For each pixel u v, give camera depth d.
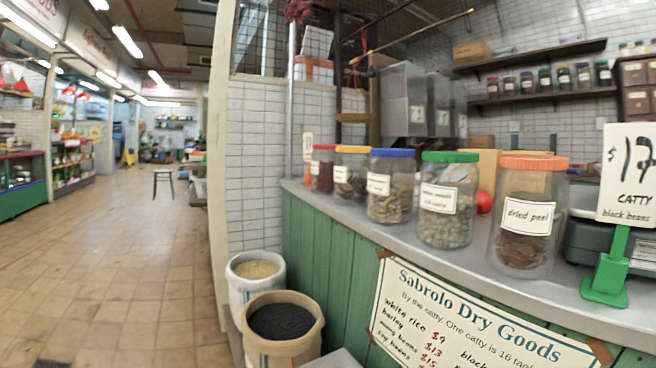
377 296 0.406
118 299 0.866
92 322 0.624
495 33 1.453
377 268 0.420
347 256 0.521
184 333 0.775
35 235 1.108
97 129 3.996
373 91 1.211
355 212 0.539
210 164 0.864
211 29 3.010
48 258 0.929
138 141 6.650
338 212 0.553
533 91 1.113
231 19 0.904
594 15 0.665
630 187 0.086
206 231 2.073
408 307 0.328
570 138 0.937
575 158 0.895
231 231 0.893
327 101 1.120
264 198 0.964
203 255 1.597
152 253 1.478
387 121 1.177
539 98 1.071
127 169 5.069
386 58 1.270
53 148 3.426
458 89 1.831
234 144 0.911
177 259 1.470
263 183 0.964
